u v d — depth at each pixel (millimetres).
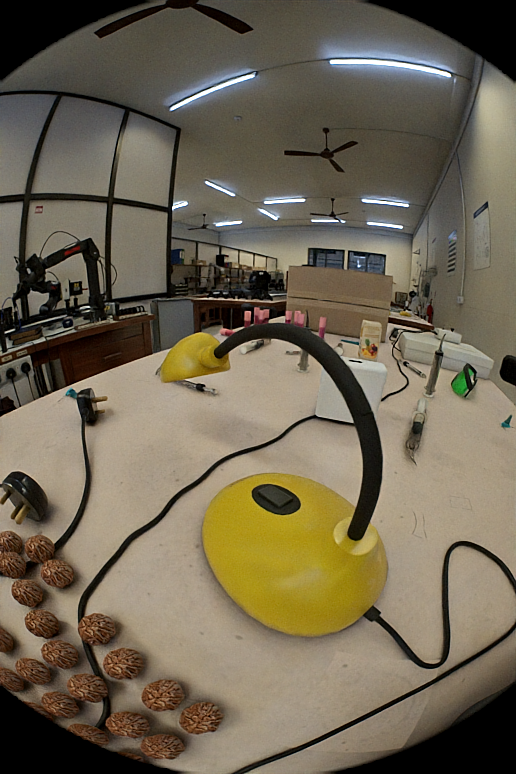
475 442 252
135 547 137
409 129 1518
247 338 134
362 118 1633
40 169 1003
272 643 83
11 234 1097
